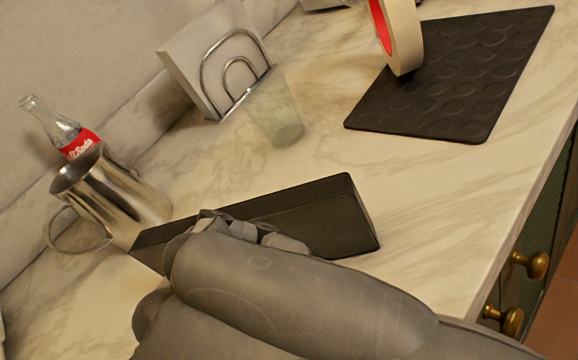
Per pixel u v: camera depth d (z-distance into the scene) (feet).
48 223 1.108
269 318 0.227
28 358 1.215
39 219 1.647
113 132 1.767
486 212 0.799
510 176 0.830
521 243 1.307
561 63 0.984
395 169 1.009
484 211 0.803
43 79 1.564
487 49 1.147
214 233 0.284
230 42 1.661
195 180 1.480
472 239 0.774
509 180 0.825
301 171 1.198
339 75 1.501
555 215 1.925
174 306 0.278
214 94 1.679
